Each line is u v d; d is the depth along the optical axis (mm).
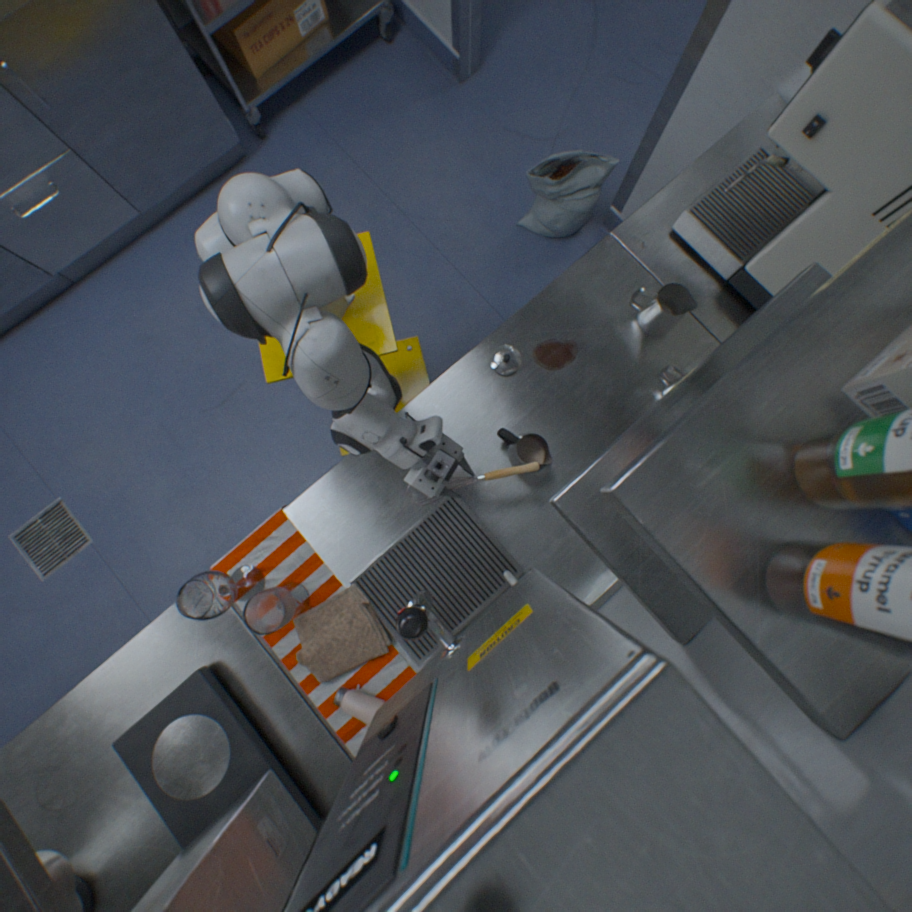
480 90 2317
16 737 1060
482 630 648
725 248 1128
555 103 2304
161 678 1074
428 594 750
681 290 1103
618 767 252
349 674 1072
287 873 855
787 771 409
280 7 1966
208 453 2061
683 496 422
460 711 437
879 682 399
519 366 1168
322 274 600
